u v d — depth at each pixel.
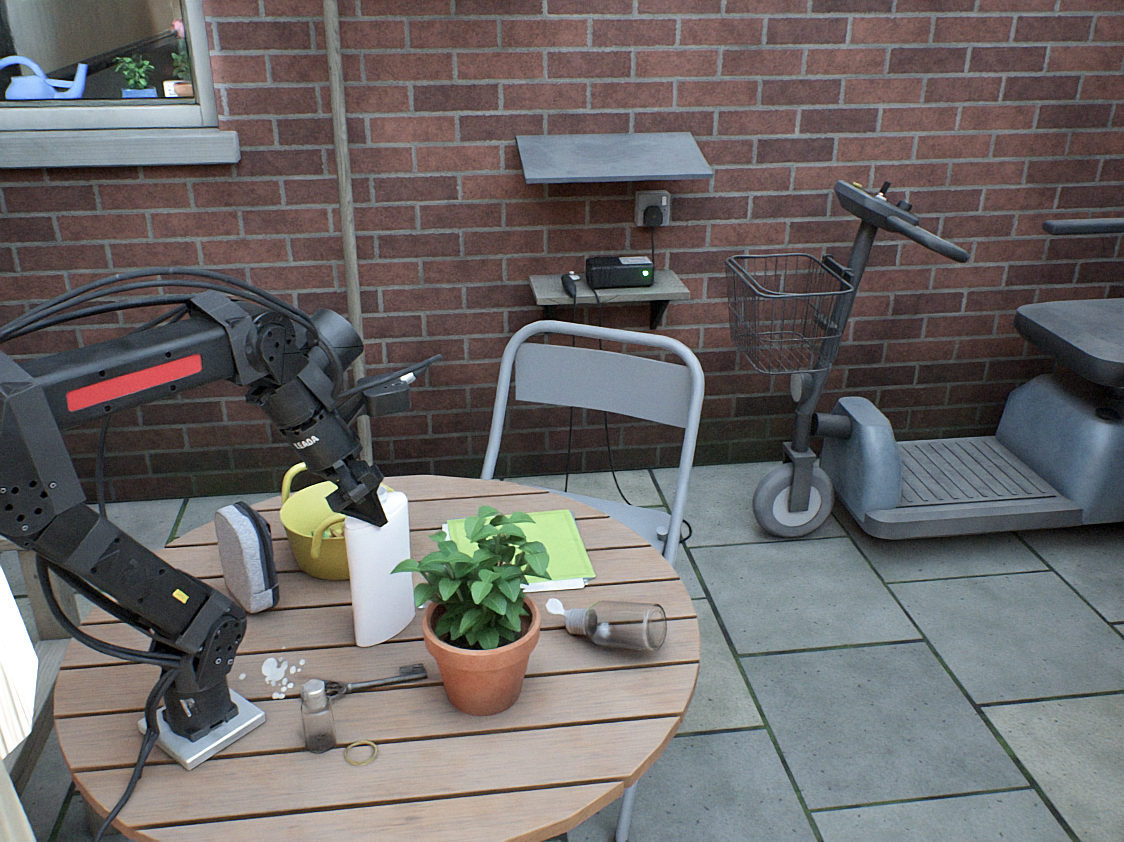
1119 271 3.000
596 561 1.298
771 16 2.559
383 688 1.080
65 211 2.527
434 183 2.621
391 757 0.985
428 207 2.645
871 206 2.246
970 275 2.940
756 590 2.486
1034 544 2.680
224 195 2.563
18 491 0.758
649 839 1.795
